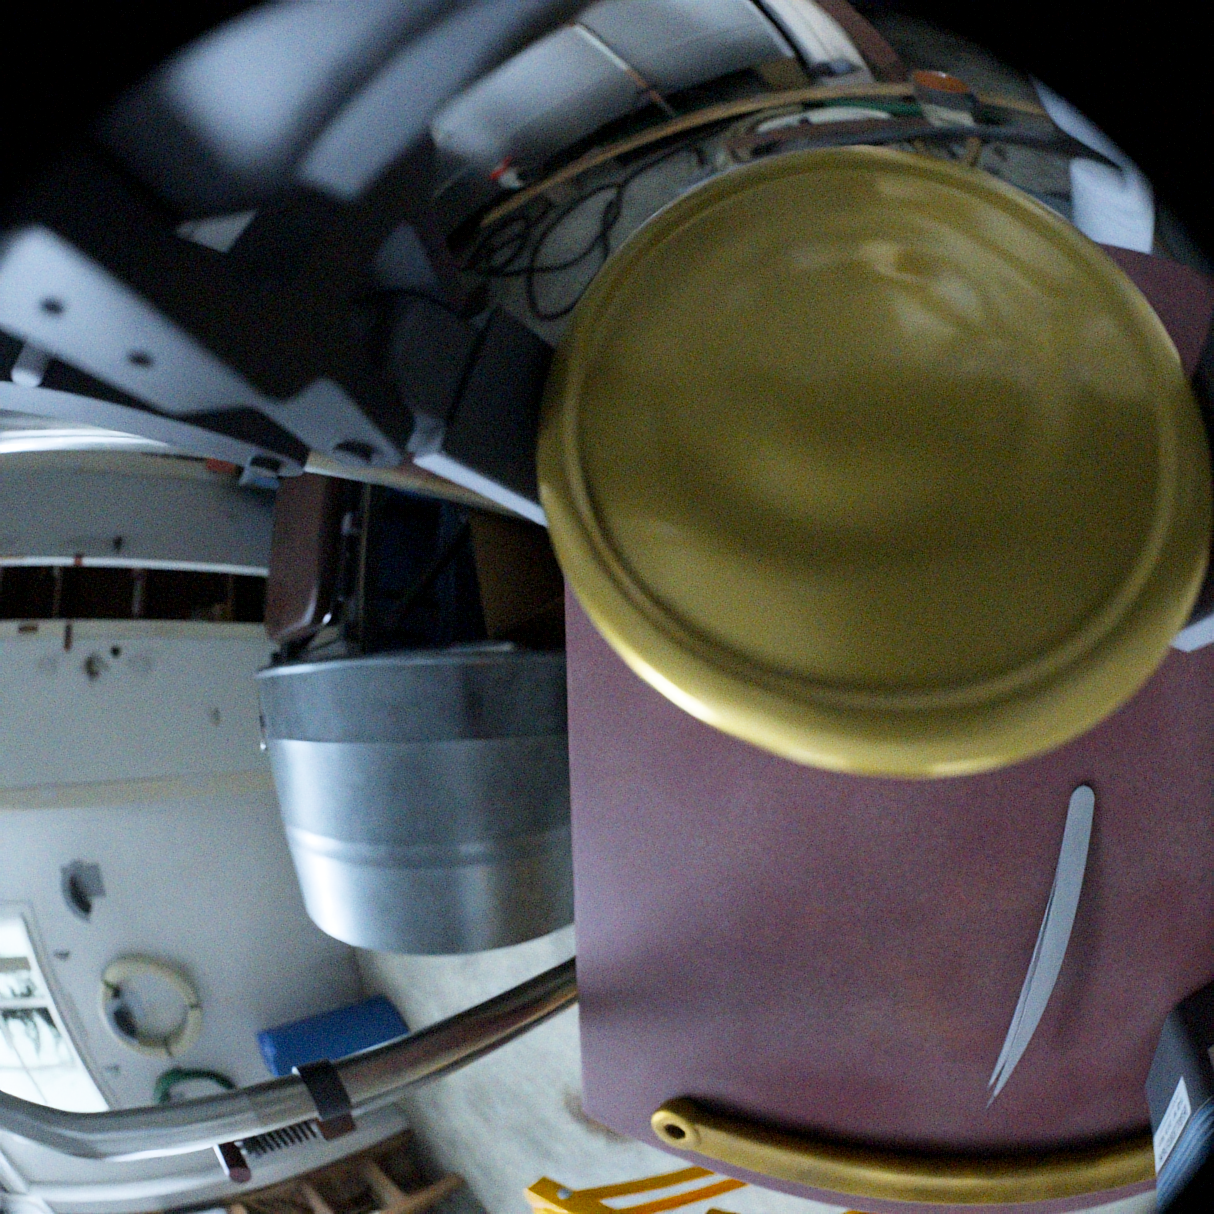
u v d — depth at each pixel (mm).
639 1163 948
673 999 187
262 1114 126
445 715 530
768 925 161
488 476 52
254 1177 1165
